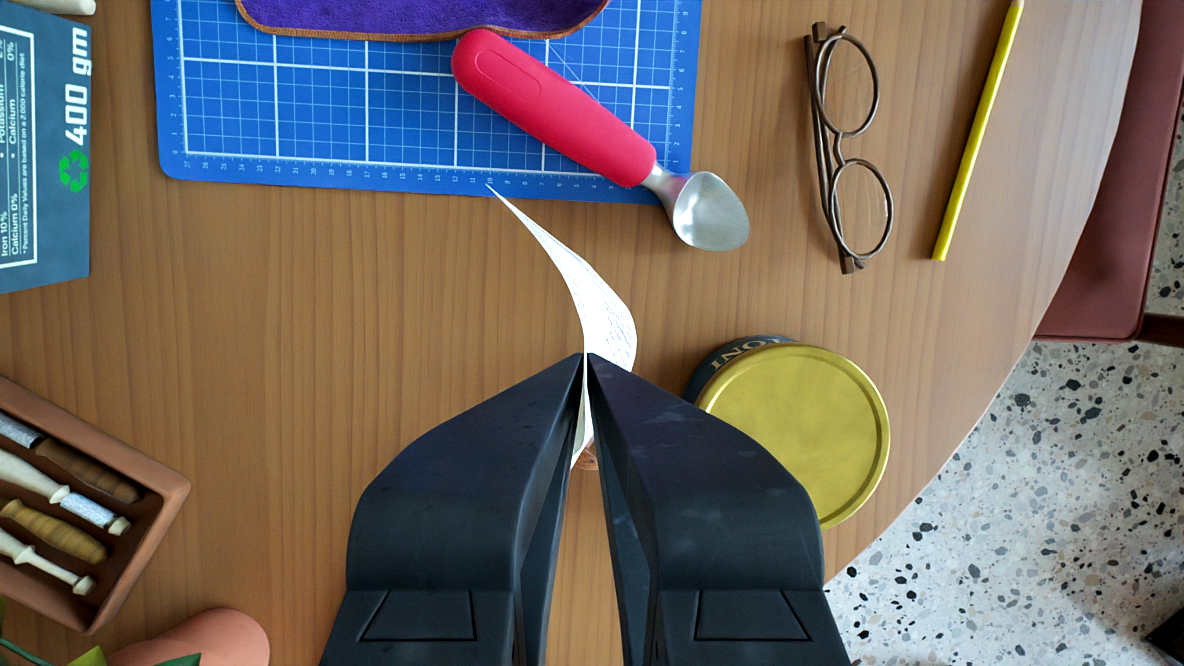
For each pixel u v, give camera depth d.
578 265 0.214
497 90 0.321
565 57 0.343
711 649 0.064
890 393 0.376
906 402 0.377
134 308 0.359
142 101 0.343
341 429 0.372
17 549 0.364
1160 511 1.199
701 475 0.078
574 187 0.353
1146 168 0.635
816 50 0.347
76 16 0.336
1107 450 1.179
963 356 0.374
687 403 0.105
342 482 0.377
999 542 1.200
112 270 0.356
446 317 0.364
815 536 0.070
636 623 0.099
